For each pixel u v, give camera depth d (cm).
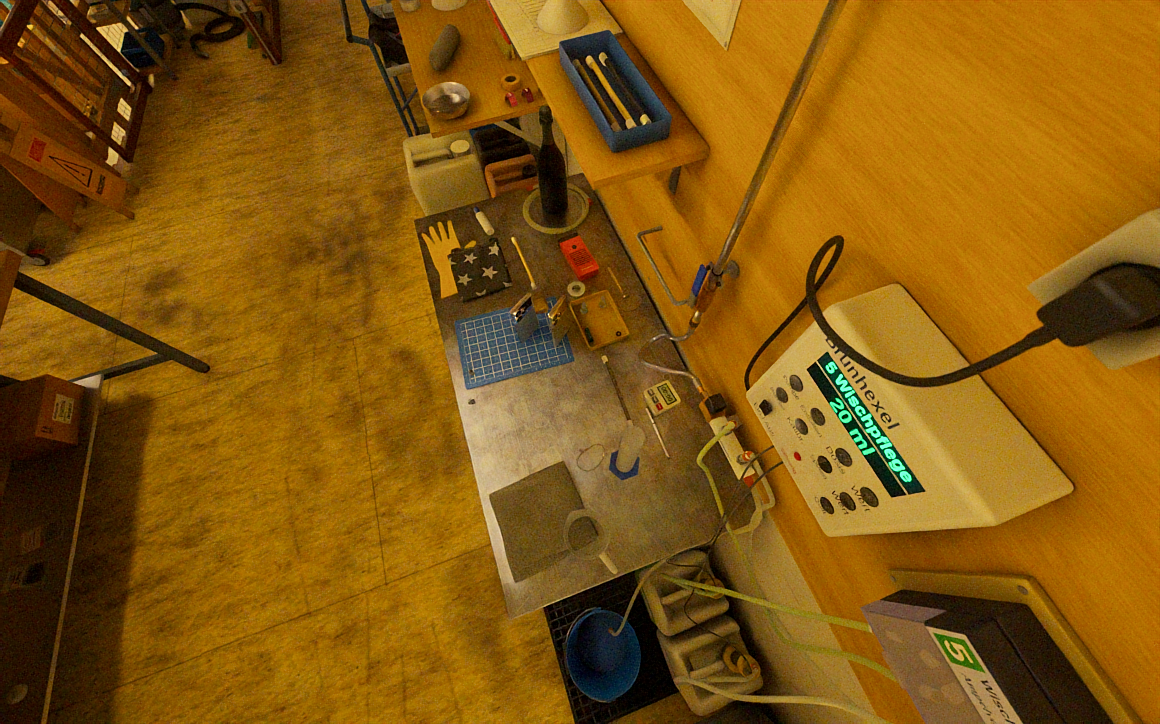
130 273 241.2
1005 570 40.1
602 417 102.1
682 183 76.0
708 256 75.5
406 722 147.3
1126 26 22.9
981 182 31.7
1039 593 37.0
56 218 262.9
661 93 70.4
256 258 242.9
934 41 31.7
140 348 218.8
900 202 38.3
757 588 91.5
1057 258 28.9
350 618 161.8
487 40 145.5
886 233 40.6
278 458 190.4
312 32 348.0
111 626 163.4
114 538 177.7
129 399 206.1
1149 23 22.2
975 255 33.8
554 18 77.2
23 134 223.0
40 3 261.3
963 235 34.1
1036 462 32.7
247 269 239.5
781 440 55.9
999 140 29.9
